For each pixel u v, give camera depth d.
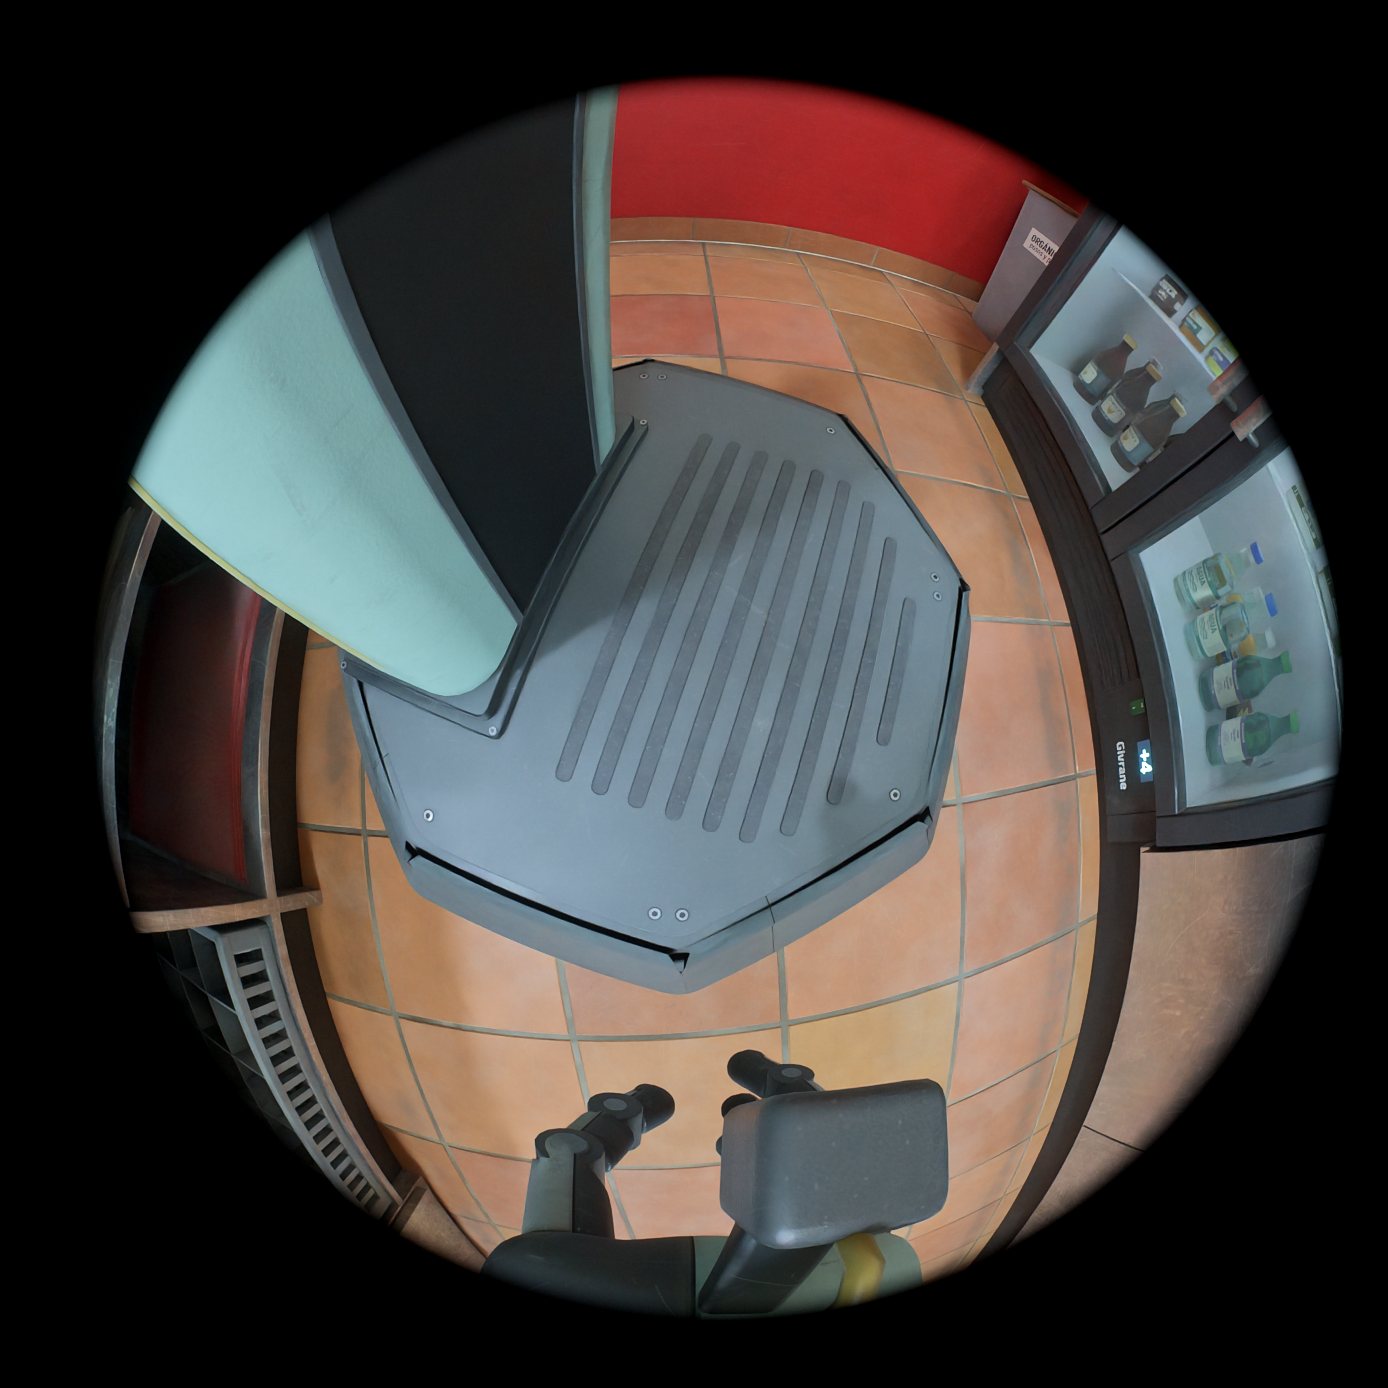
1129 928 0.469
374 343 0.072
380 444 0.099
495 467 0.171
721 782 0.278
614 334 0.678
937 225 0.663
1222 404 0.193
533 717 0.274
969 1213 0.378
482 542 0.188
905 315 0.814
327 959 0.412
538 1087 0.421
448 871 0.250
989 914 0.535
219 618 0.367
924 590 0.325
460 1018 0.430
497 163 0.051
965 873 0.545
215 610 0.368
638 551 0.304
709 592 0.302
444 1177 0.334
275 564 0.089
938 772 0.301
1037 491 0.665
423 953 0.444
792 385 0.687
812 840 0.278
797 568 0.314
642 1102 0.126
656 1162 0.407
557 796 0.266
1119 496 0.444
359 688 0.262
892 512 0.337
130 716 0.294
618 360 0.661
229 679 0.355
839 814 0.283
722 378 0.353
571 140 0.062
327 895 0.436
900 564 0.327
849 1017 0.488
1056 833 0.572
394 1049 0.398
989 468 0.708
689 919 0.260
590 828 0.264
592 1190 0.069
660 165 0.537
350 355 0.067
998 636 0.625
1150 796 0.466
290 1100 0.188
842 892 0.303
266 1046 0.210
